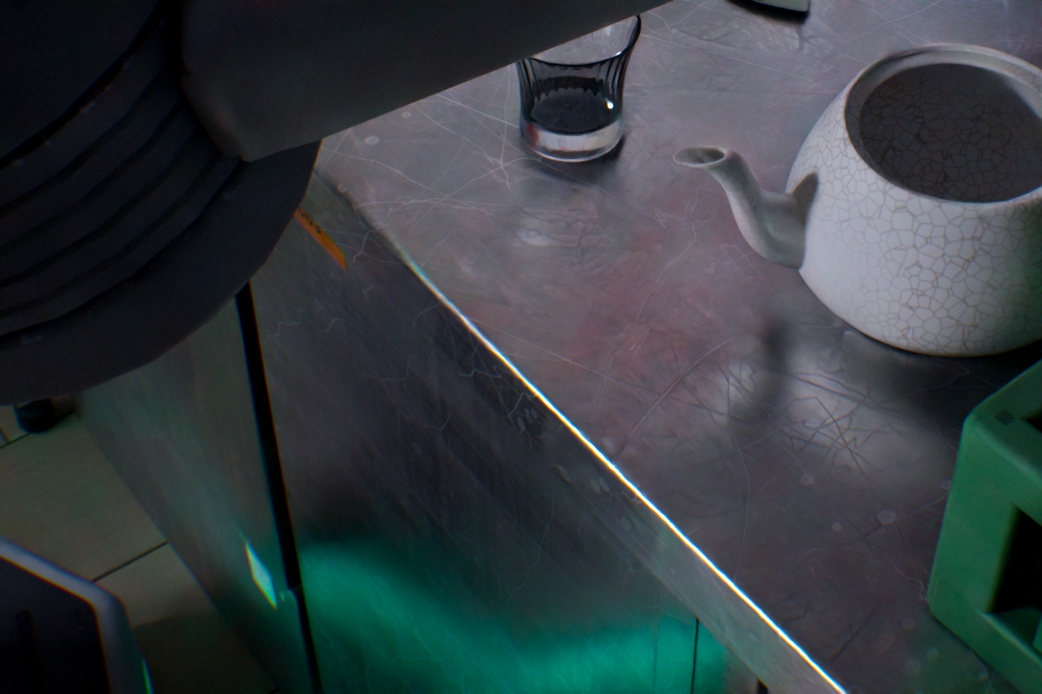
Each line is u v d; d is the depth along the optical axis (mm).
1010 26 893
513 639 954
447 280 745
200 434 1363
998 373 717
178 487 1516
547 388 702
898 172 787
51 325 259
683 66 859
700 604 660
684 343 724
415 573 1039
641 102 837
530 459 837
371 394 975
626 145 814
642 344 722
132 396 1518
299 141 264
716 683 775
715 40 875
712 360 717
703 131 823
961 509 588
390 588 1089
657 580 781
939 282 680
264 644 1500
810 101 843
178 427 1411
